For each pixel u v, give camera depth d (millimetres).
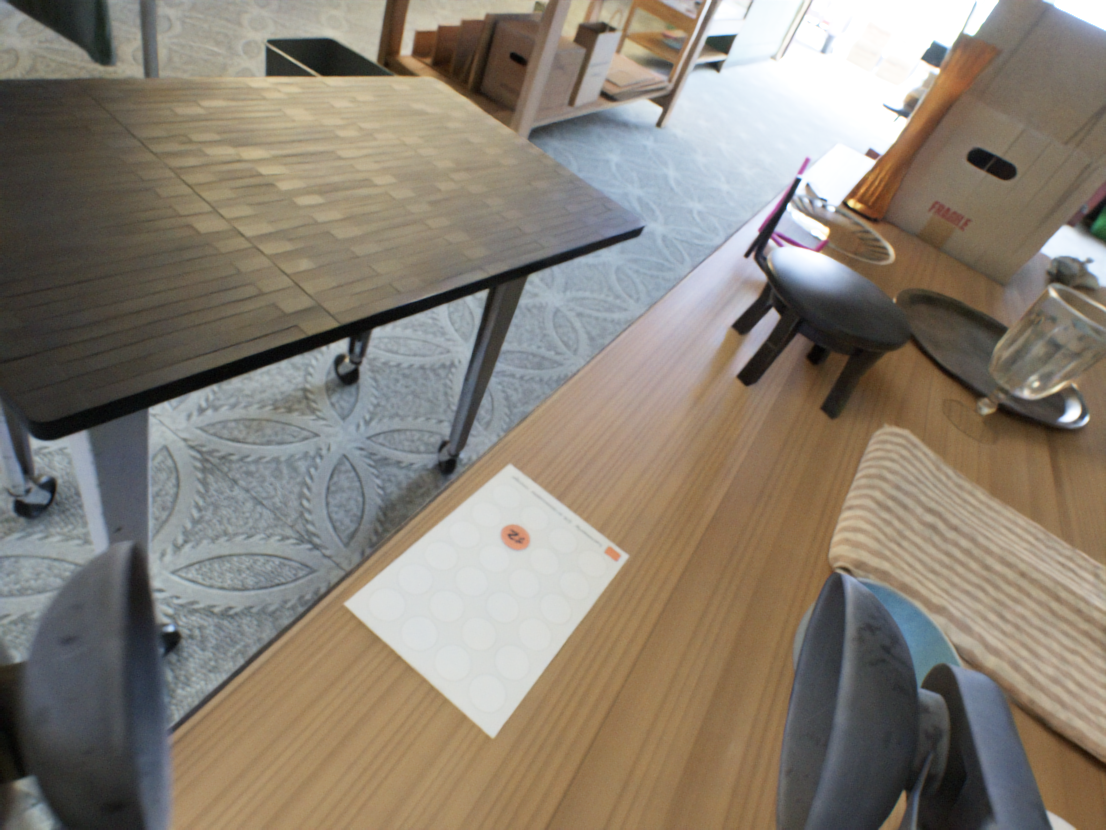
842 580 101
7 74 1923
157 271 558
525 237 823
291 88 899
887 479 542
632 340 622
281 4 3121
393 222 742
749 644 413
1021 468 705
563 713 341
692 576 437
